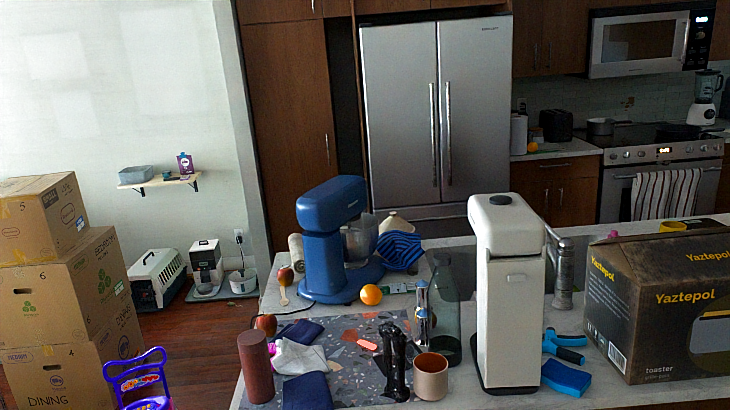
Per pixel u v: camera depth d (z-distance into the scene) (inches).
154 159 144.03
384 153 114.03
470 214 45.63
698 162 123.41
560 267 55.29
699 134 127.52
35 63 134.22
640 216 124.80
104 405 99.18
